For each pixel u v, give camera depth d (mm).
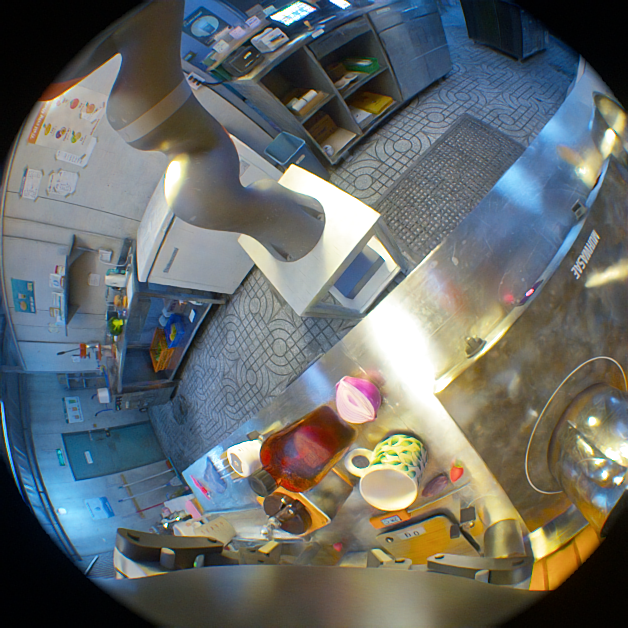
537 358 180
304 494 279
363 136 1249
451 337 297
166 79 117
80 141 409
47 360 961
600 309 128
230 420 1761
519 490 156
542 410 167
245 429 487
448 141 1009
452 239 302
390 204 1193
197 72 632
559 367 161
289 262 695
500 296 263
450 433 282
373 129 1229
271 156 1154
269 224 518
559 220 204
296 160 1119
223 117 1036
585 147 129
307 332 1415
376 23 432
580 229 145
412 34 514
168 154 289
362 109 1176
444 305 305
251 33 454
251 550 55
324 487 310
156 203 983
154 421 2910
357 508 338
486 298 274
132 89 92
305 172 695
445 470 275
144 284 1223
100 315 1406
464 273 292
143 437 2694
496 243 267
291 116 849
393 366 337
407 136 1147
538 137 199
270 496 278
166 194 326
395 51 638
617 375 97
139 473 2111
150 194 1124
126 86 82
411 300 330
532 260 236
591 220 129
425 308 319
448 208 1032
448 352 298
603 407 81
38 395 1097
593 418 88
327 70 814
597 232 125
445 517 242
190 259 1176
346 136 1233
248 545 503
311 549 343
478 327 278
